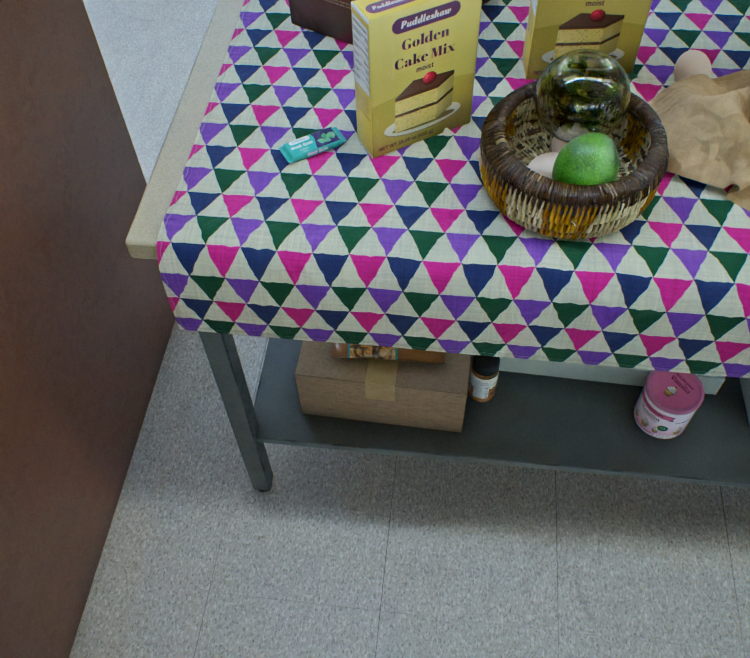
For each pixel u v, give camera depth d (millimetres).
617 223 858
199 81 1075
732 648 1356
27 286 1142
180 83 2273
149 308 1625
